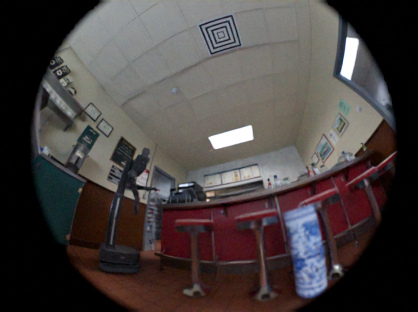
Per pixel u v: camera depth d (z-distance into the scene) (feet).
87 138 4.486
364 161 2.887
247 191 11.692
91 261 1.720
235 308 1.027
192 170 15.276
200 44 4.834
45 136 2.156
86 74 4.279
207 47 4.943
